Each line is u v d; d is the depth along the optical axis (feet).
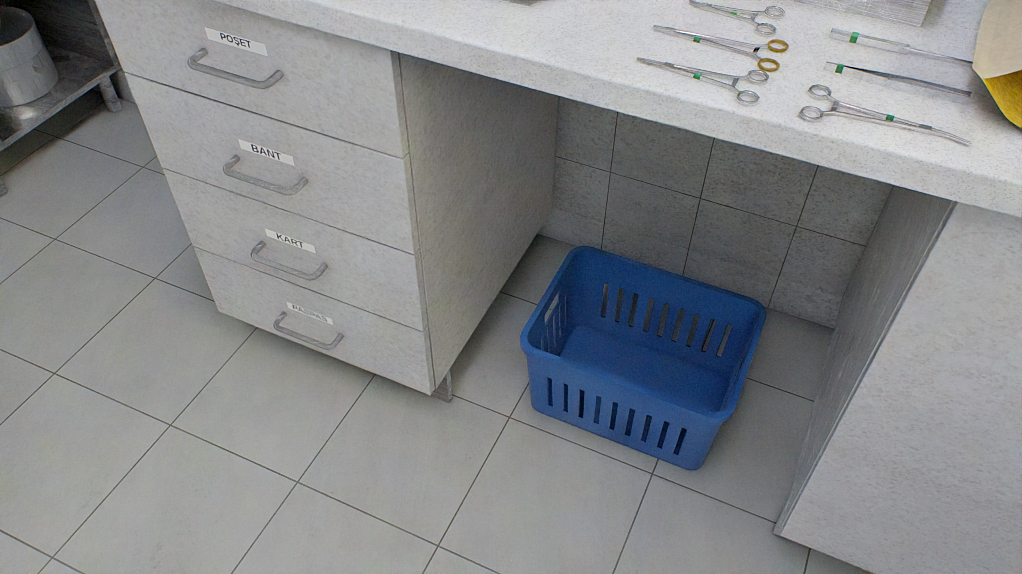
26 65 6.835
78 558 4.806
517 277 6.319
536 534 4.913
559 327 5.987
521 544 4.870
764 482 5.155
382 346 5.010
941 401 3.397
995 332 3.059
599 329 5.942
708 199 5.680
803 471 4.444
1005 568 3.935
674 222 5.949
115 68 7.436
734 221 5.713
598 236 6.372
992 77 2.709
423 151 3.952
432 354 4.955
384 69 3.466
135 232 6.625
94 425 5.410
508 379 5.672
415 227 4.157
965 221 2.807
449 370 5.329
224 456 5.257
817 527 4.356
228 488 5.107
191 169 4.592
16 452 5.274
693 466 5.134
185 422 5.427
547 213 6.256
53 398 5.551
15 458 5.245
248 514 4.991
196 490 5.097
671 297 5.451
